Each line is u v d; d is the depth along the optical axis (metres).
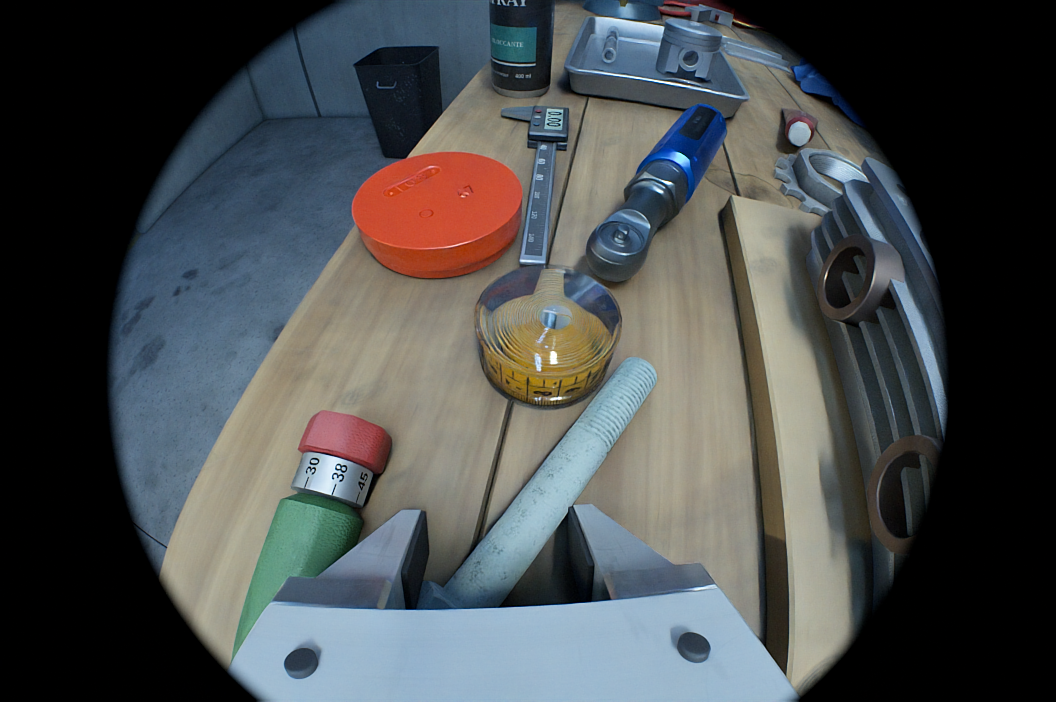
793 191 0.280
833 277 0.168
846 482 0.141
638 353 0.195
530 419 0.173
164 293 1.424
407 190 0.226
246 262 1.515
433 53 1.614
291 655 0.056
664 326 0.205
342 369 0.186
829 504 0.136
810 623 0.113
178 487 0.997
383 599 0.083
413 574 0.109
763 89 0.432
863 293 0.140
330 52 1.910
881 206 0.154
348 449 0.132
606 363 0.190
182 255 1.554
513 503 0.137
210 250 1.565
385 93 1.633
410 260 0.205
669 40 0.384
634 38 0.503
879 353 0.139
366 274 0.221
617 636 0.066
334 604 0.080
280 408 0.173
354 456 0.133
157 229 1.687
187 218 1.716
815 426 0.154
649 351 0.195
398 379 0.183
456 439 0.167
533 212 0.245
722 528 0.149
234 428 0.167
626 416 0.159
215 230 1.645
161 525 0.929
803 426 0.154
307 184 1.832
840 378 0.168
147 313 1.364
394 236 0.202
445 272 0.215
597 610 0.073
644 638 0.065
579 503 0.154
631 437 0.170
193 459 1.047
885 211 0.151
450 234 0.203
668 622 0.069
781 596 0.124
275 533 0.115
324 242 1.578
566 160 0.295
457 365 0.188
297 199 1.760
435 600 0.109
